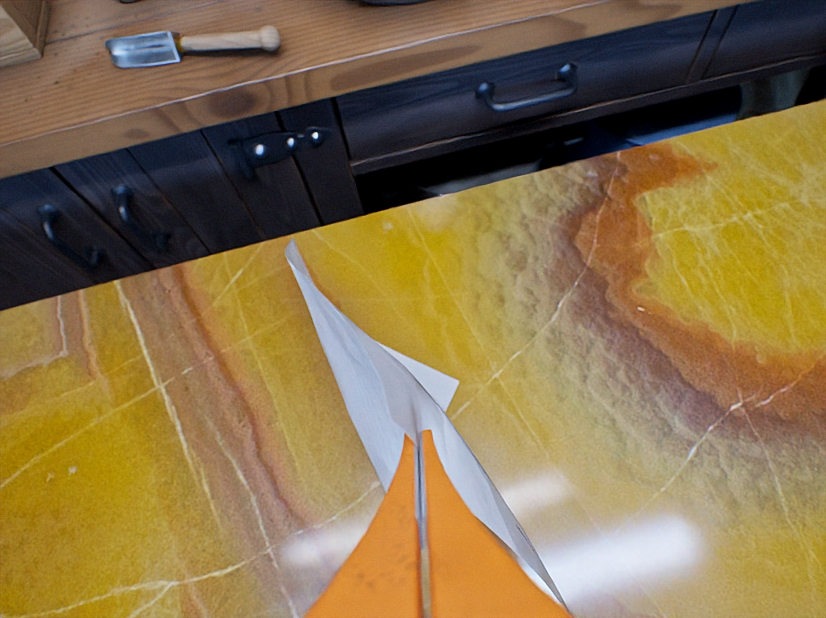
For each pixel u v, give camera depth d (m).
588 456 0.409
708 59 0.641
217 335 0.485
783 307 0.450
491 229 0.511
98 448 0.446
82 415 0.461
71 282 0.733
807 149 0.522
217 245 0.738
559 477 0.404
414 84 0.574
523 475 0.407
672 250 0.484
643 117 0.869
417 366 0.451
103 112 0.486
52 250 0.667
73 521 0.420
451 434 0.236
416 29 0.500
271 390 0.456
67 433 0.454
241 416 0.448
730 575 0.365
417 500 0.165
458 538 0.147
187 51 0.504
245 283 0.508
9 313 0.516
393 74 0.516
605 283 0.475
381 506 0.164
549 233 0.504
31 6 0.531
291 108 0.561
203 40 0.486
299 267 0.434
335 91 0.517
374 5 0.522
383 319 0.478
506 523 0.249
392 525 0.155
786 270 0.465
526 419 0.427
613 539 0.382
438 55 0.508
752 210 0.496
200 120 0.510
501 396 0.437
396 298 0.486
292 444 0.434
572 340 0.453
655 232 0.494
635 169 0.529
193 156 0.589
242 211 0.688
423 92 0.586
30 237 0.638
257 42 0.476
